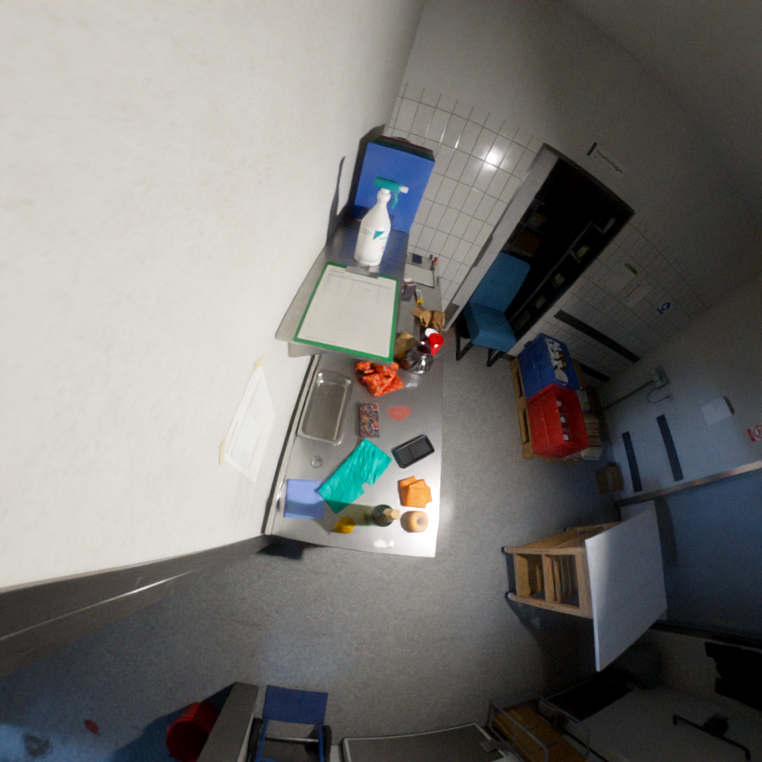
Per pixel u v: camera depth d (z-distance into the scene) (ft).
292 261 1.668
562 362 7.455
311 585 4.509
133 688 2.101
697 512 4.341
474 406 7.935
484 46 2.095
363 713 3.106
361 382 3.952
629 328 6.729
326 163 1.509
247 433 1.651
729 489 3.604
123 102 0.199
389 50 1.459
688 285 4.582
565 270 10.854
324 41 0.610
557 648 4.442
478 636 4.503
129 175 0.299
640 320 6.301
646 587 3.027
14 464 0.200
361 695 3.350
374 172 2.382
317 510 2.887
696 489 4.608
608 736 1.862
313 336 1.834
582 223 9.550
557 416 6.410
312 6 0.411
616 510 7.334
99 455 0.419
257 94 0.511
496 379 8.794
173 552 0.782
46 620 0.196
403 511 3.149
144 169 0.326
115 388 0.461
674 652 3.022
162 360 0.644
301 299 2.008
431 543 3.008
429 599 4.859
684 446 5.310
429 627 4.492
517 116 3.033
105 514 0.431
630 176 3.169
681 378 5.828
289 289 1.818
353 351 1.861
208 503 1.139
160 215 0.440
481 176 4.306
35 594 0.189
